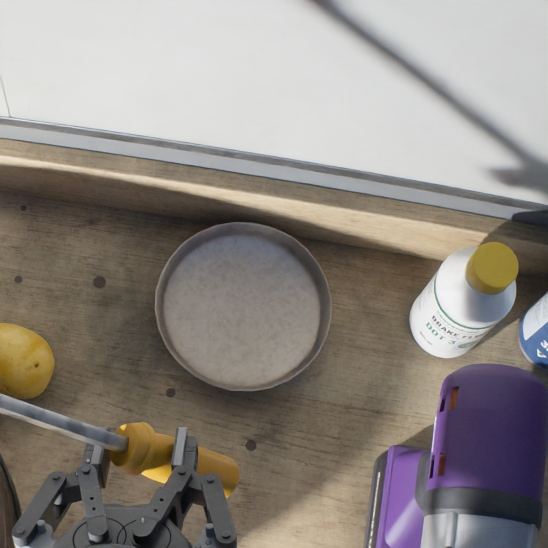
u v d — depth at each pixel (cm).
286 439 98.9
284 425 99.2
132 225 102.9
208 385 99.8
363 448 98.8
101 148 95.3
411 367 100.4
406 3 66.9
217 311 99.8
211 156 93.4
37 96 87.5
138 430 73.7
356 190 95.2
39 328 100.7
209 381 96.7
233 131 88.3
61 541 68.1
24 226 102.7
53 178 98.5
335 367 100.3
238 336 99.3
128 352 100.4
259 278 100.5
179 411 99.3
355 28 70.8
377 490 94.7
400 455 91.7
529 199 90.6
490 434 72.4
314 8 69.3
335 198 95.2
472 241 96.7
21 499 97.5
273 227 99.2
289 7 69.7
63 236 102.6
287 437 98.9
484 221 95.0
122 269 102.0
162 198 99.2
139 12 73.2
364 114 81.9
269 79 79.3
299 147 89.1
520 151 82.9
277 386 99.9
